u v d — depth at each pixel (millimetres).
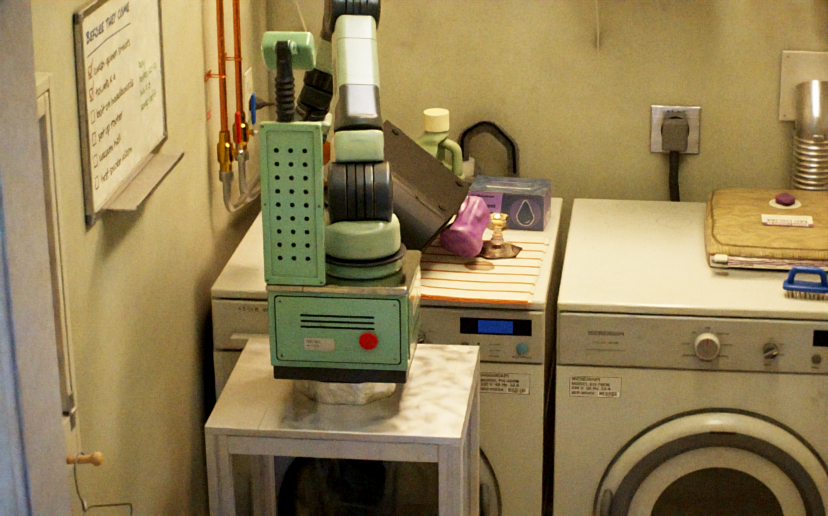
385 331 3346
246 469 3953
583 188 4490
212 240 3973
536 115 4443
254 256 4000
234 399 3445
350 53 3411
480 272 3892
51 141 2718
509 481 3889
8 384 1785
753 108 4374
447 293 3775
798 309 3690
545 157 4475
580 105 4422
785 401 3757
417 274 3455
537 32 4375
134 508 3410
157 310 3538
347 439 3314
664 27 4335
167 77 3550
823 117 4258
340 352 3369
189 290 3785
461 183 4009
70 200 2974
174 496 3707
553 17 4359
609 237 4102
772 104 4365
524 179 4220
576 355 3772
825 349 3705
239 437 3337
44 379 1868
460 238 3890
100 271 3155
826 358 3711
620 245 4052
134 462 3403
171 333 3650
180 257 3702
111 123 3160
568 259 3971
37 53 2780
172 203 3625
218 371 3884
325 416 3374
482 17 4379
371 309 3335
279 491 3908
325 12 3486
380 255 3355
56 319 2791
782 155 4403
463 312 3770
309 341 3367
